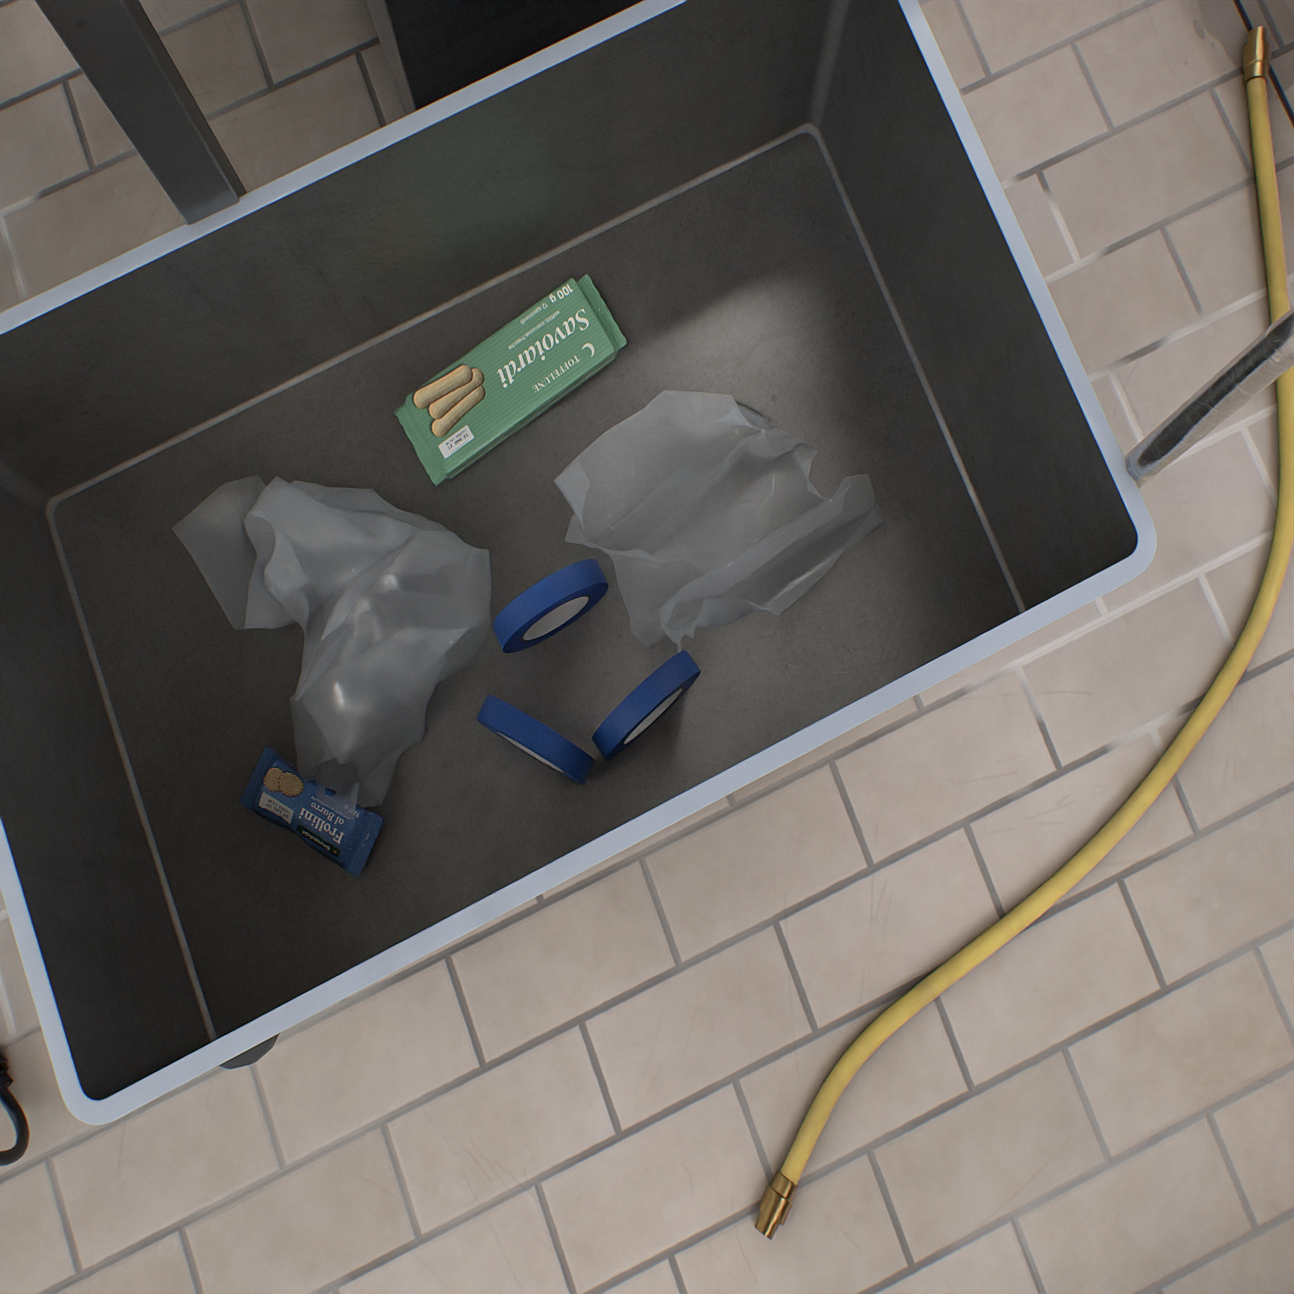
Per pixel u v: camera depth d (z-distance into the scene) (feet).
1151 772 4.874
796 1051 4.776
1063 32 5.394
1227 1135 4.714
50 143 5.369
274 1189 4.722
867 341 4.472
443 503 4.400
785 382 4.453
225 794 4.255
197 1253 4.691
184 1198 4.721
